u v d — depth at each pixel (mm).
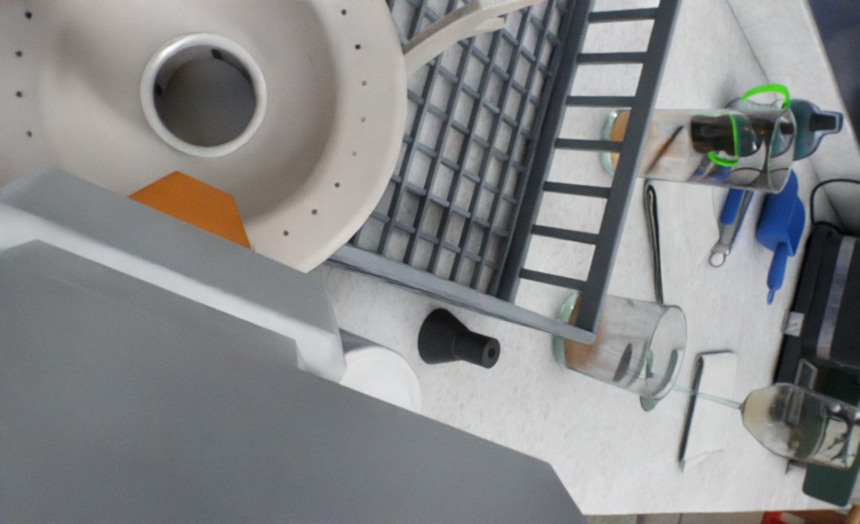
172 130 128
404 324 487
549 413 660
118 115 113
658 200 733
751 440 1209
